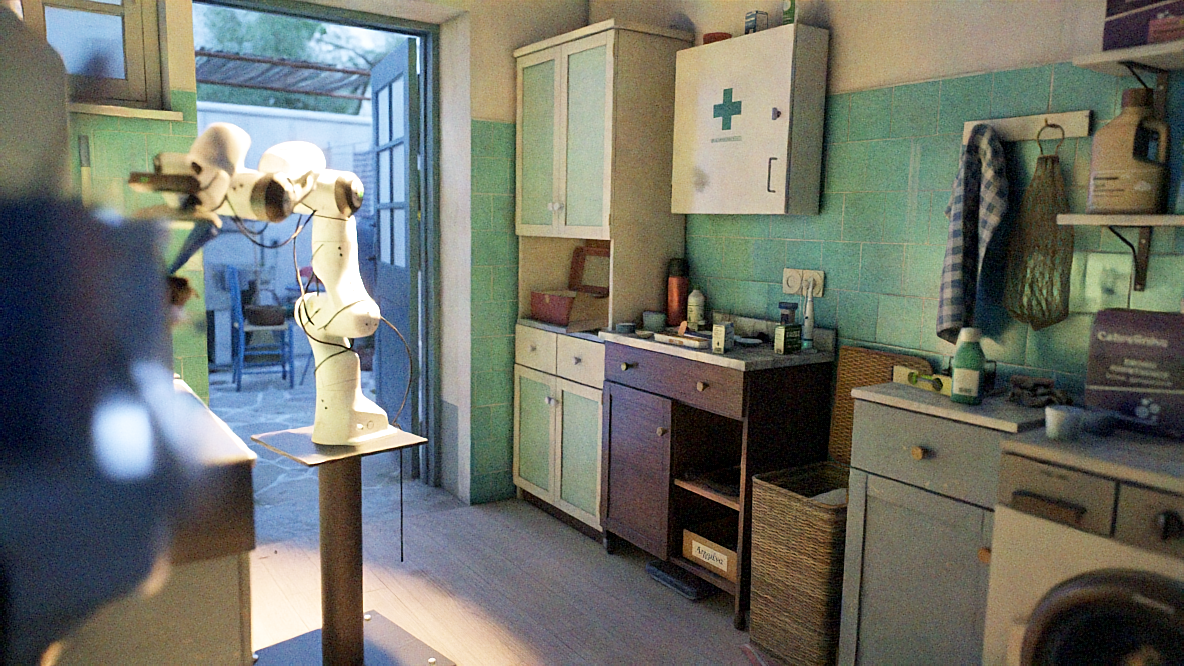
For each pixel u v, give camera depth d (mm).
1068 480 1500
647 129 3046
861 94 2521
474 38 3397
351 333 2128
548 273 3676
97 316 364
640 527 2924
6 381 270
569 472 3340
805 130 2585
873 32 2483
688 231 3206
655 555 2850
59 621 767
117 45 2886
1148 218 1707
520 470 3677
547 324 3433
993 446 1768
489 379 3619
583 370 3200
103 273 367
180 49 2809
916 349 2415
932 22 2324
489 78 3456
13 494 258
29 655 757
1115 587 1414
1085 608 1457
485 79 3446
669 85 3078
